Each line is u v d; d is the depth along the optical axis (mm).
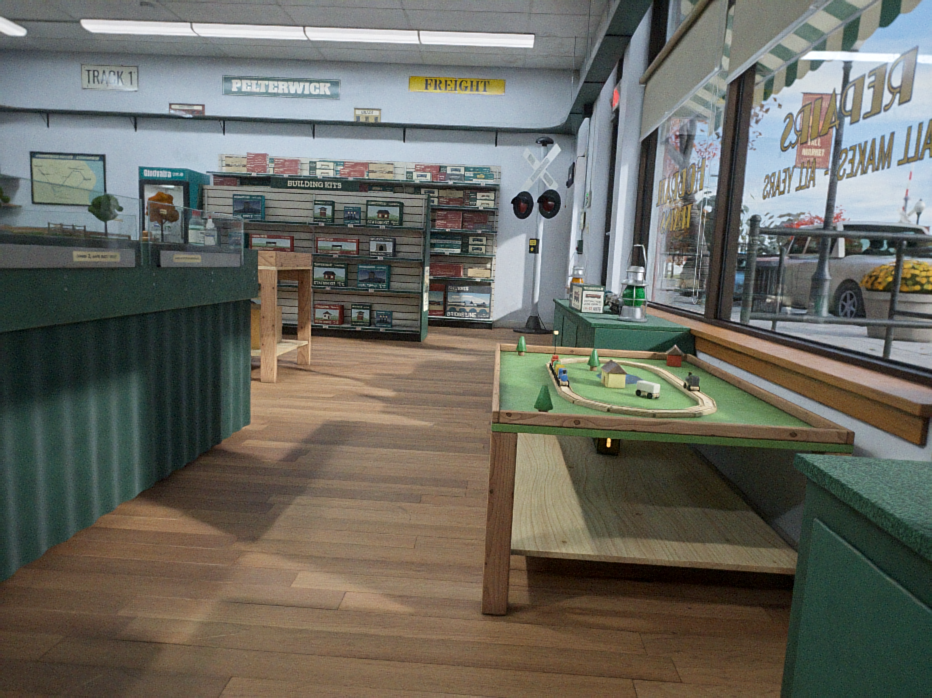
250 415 2834
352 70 7852
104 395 1771
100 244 1679
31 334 1479
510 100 7807
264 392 3659
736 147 2836
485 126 7670
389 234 6396
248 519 1907
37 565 1575
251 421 3016
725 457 2260
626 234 4686
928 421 1216
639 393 1772
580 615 1470
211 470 2316
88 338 1684
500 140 7876
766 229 3150
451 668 1255
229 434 2621
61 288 1538
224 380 2560
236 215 6259
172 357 2140
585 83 5591
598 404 1588
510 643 1347
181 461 2223
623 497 1864
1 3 6494
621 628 1424
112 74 7998
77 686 1151
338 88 7885
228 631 1340
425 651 1305
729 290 2920
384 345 5904
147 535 1768
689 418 1534
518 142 7868
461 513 2033
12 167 8220
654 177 4580
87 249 1609
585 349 2545
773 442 1366
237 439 2715
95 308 1673
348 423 3069
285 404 3392
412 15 6274
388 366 4760
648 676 1259
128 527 1812
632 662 1302
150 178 7552
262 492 2128
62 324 1583
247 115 7987
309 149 8004
